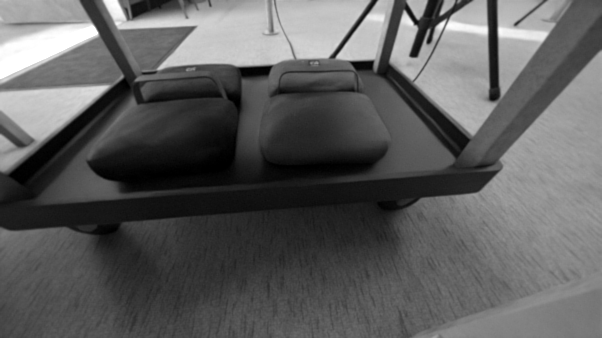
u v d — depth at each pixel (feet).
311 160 1.160
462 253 1.426
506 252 1.426
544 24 5.591
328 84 1.584
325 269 1.370
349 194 1.117
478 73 3.476
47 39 5.453
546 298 0.451
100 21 1.681
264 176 1.205
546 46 0.774
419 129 1.494
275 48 4.588
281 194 1.067
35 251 1.491
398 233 1.536
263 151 1.172
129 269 1.393
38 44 5.146
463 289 1.275
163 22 6.605
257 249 1.471
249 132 1.505
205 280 1.337
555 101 2.803
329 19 6.474
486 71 3.526
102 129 1.565
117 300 1.268
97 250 1.487
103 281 1.344
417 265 1.377
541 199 1.720
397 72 1.980
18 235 1.580
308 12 7.295
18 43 5.240
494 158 1.072
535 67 0.812
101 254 1.467
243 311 1.217
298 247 1.476
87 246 1.509
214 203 1.074
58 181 1.207
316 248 1.469
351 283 1.310
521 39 4.717
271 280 1.330
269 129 1.181
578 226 1.548
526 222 1.578
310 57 4.153
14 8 6.498
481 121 2.510
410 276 1.332
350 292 1.275
